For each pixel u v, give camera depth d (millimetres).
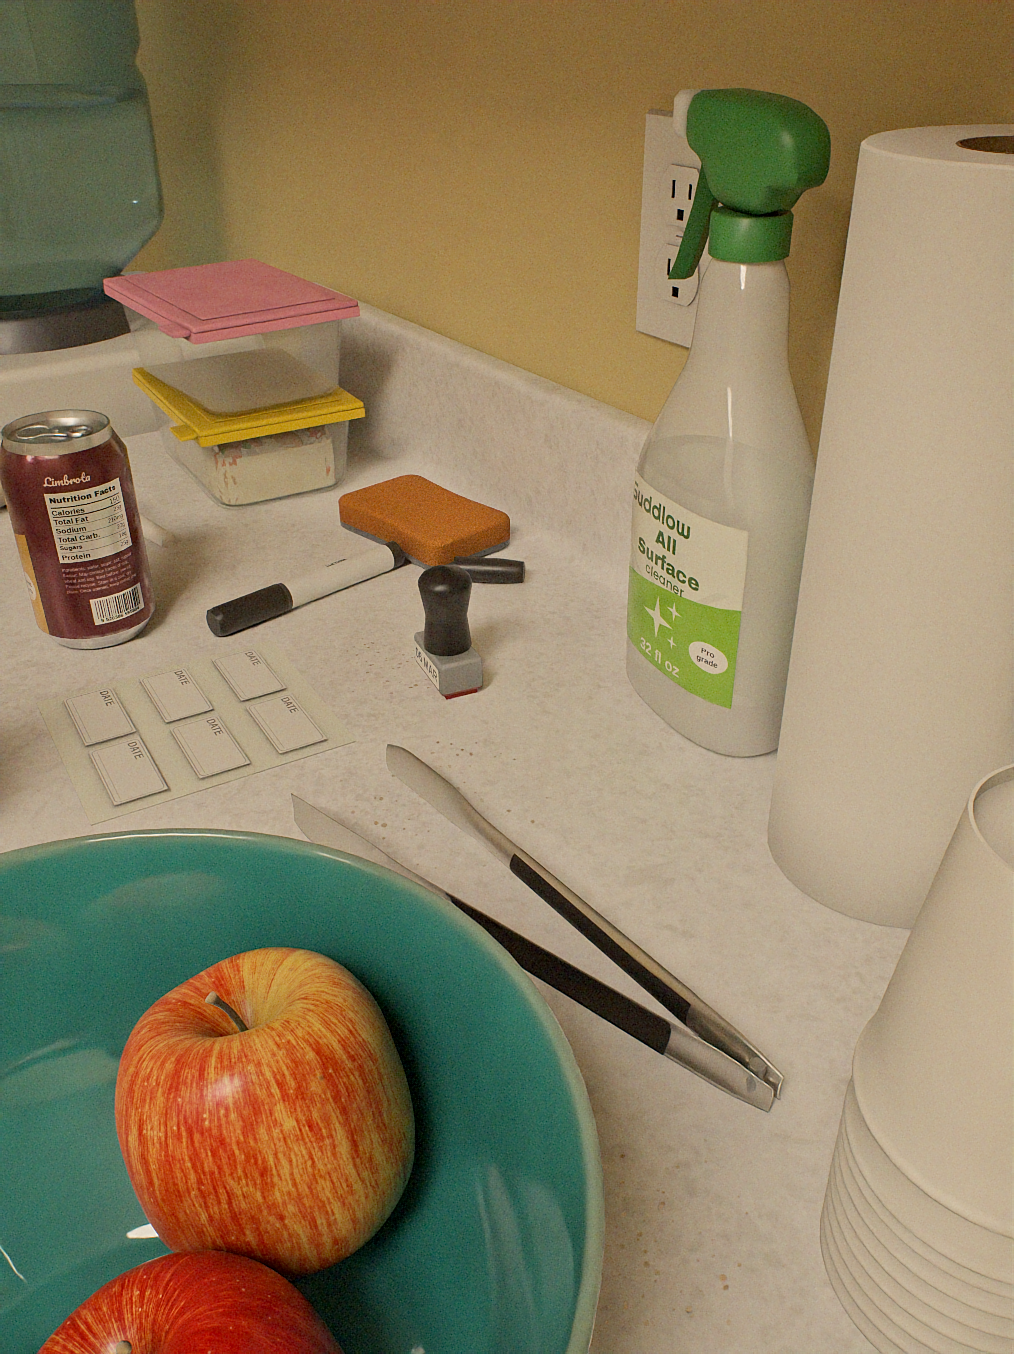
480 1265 302
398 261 881
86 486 612
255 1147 275
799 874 484
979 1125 274
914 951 290
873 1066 307
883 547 395
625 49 619
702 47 575
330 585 712
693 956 455
